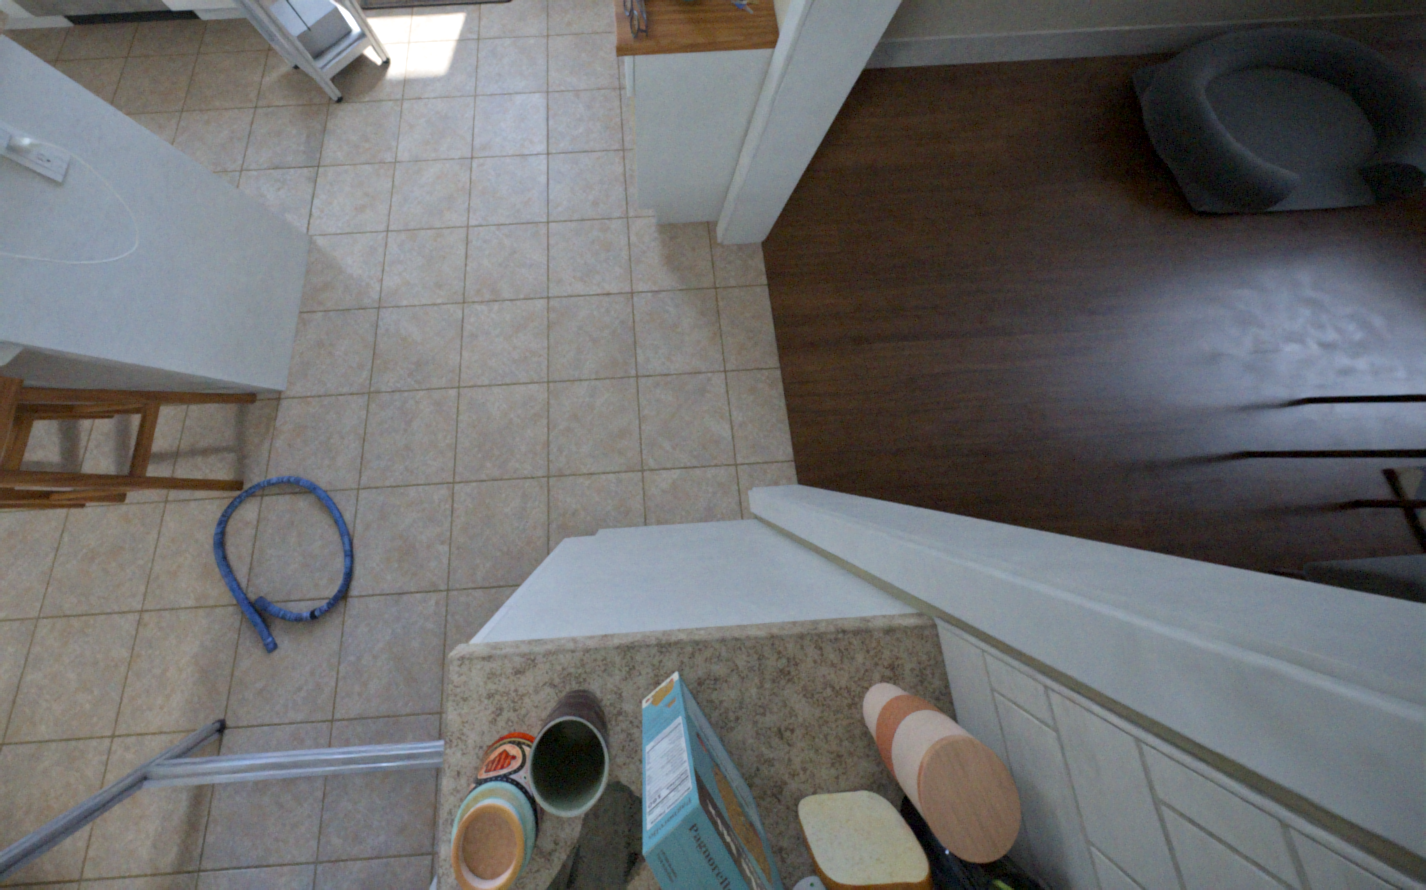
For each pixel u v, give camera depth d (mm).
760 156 1198
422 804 1223
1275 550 1393
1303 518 1419
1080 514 1425
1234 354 1572
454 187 1778
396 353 1585
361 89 1918
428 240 1711
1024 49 1894
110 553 1404
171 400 1273
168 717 1282
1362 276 1654
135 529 1424
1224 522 1417
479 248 1701
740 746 511
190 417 1524
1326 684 226
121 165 1084
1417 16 1856
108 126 1061
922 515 735
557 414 1522
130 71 1951
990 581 442
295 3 1725
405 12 2042
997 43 1856
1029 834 422
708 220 1725
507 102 1895
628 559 982
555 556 1060
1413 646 240
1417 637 249
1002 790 389
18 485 958
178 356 1192
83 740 1267
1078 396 1532
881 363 1568
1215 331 1596
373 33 1831
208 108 1893
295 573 1386
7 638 1339
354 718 1280
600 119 1868
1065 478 1457
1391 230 1707
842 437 1496
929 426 1506
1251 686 253
